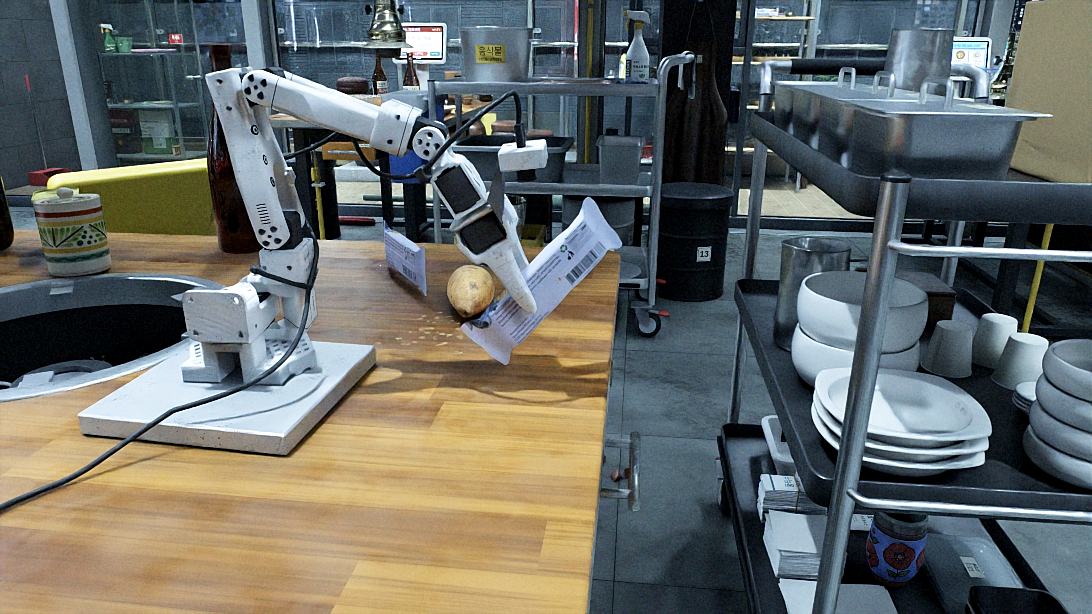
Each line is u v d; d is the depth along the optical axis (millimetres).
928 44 1203
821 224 4247
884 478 861
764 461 1521
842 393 955
